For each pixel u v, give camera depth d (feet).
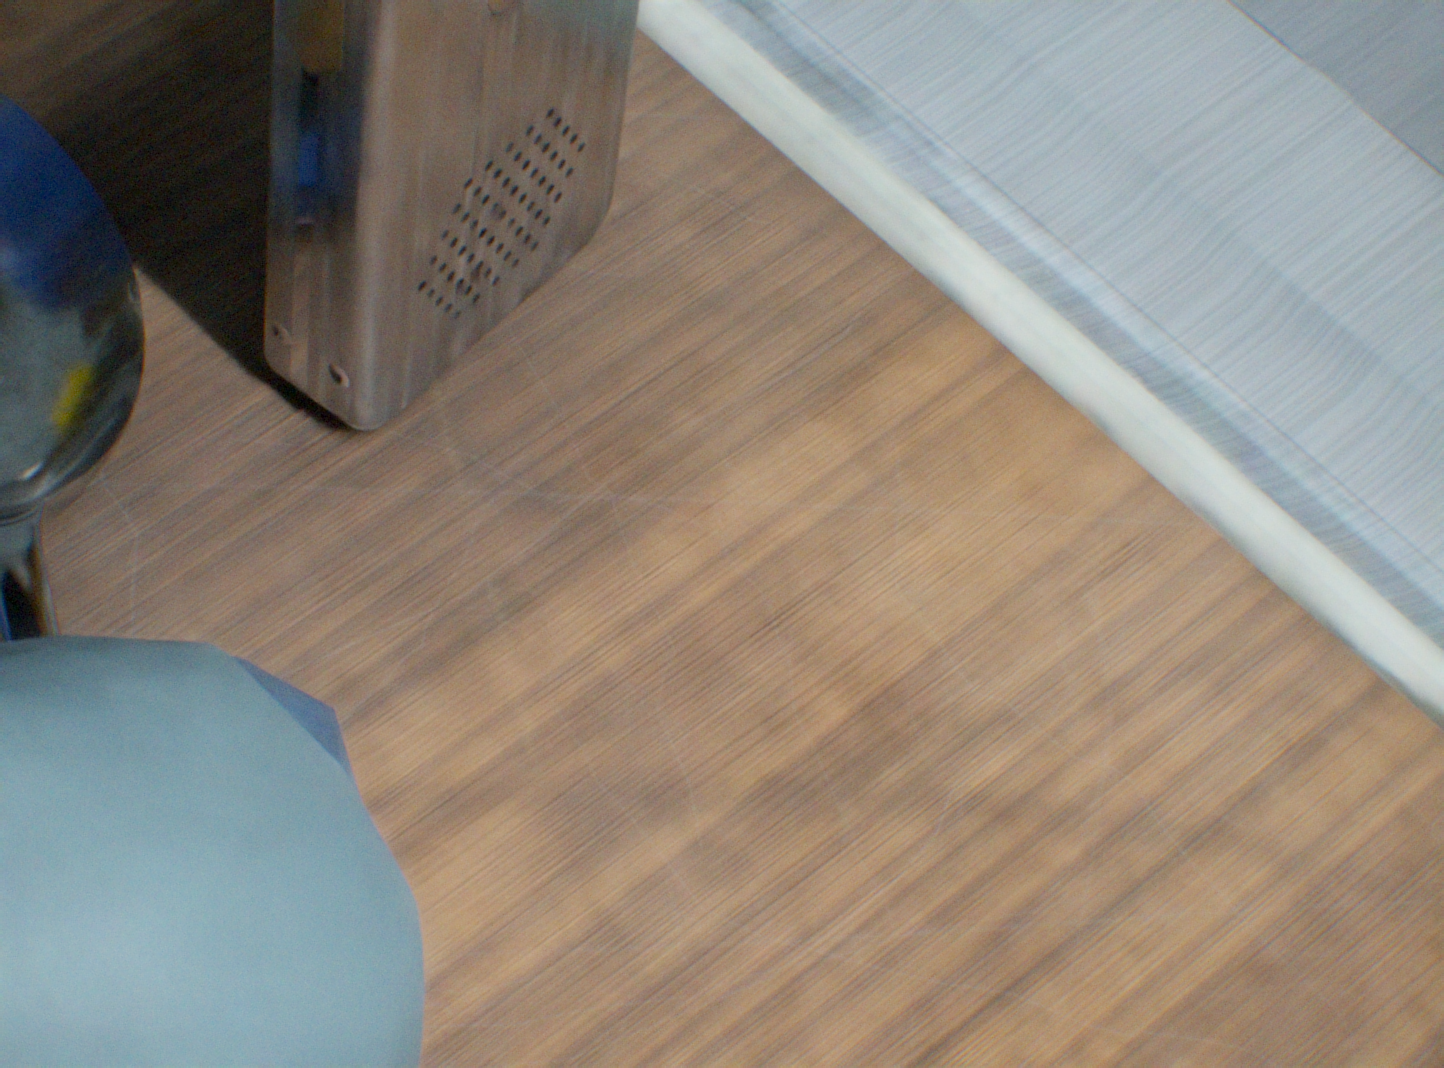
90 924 0.372
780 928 0.919
